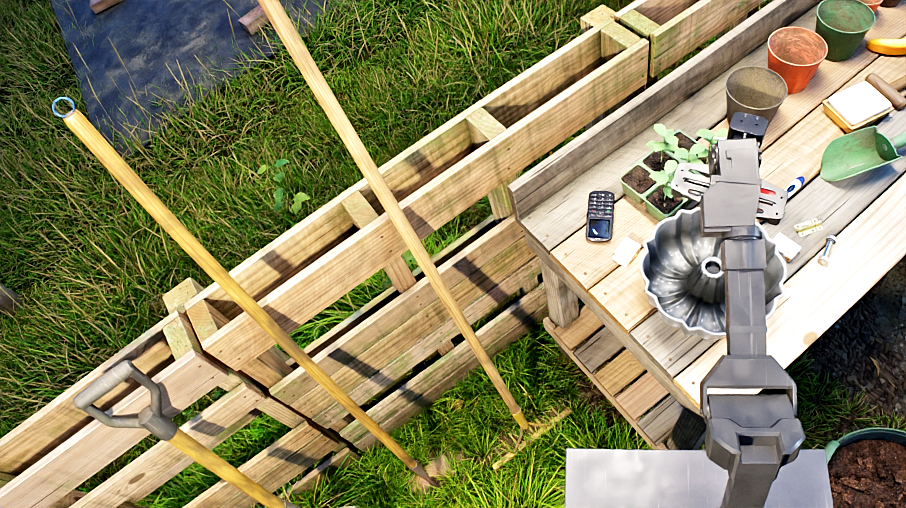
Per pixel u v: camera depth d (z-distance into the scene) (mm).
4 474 1151
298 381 1377
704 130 1158
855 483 1368
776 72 1296
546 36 2679
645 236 1229
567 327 1736
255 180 2546
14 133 3338
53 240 2757
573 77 1386
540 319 1966
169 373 1099
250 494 1322
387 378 1624
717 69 1372
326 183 2541
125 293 2408
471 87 2648
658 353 1102
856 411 1666
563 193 1324
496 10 2833
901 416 1622
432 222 1261
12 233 2830
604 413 1838
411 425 1862
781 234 1142
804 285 1105
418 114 2570
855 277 1087
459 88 2640
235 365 1199
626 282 1187
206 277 2433
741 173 664
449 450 1885
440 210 1249
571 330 1729
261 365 1286
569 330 1730
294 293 1156
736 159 669
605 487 970
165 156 2862
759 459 584
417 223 1233
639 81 1350
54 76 3559
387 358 1548
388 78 2707
